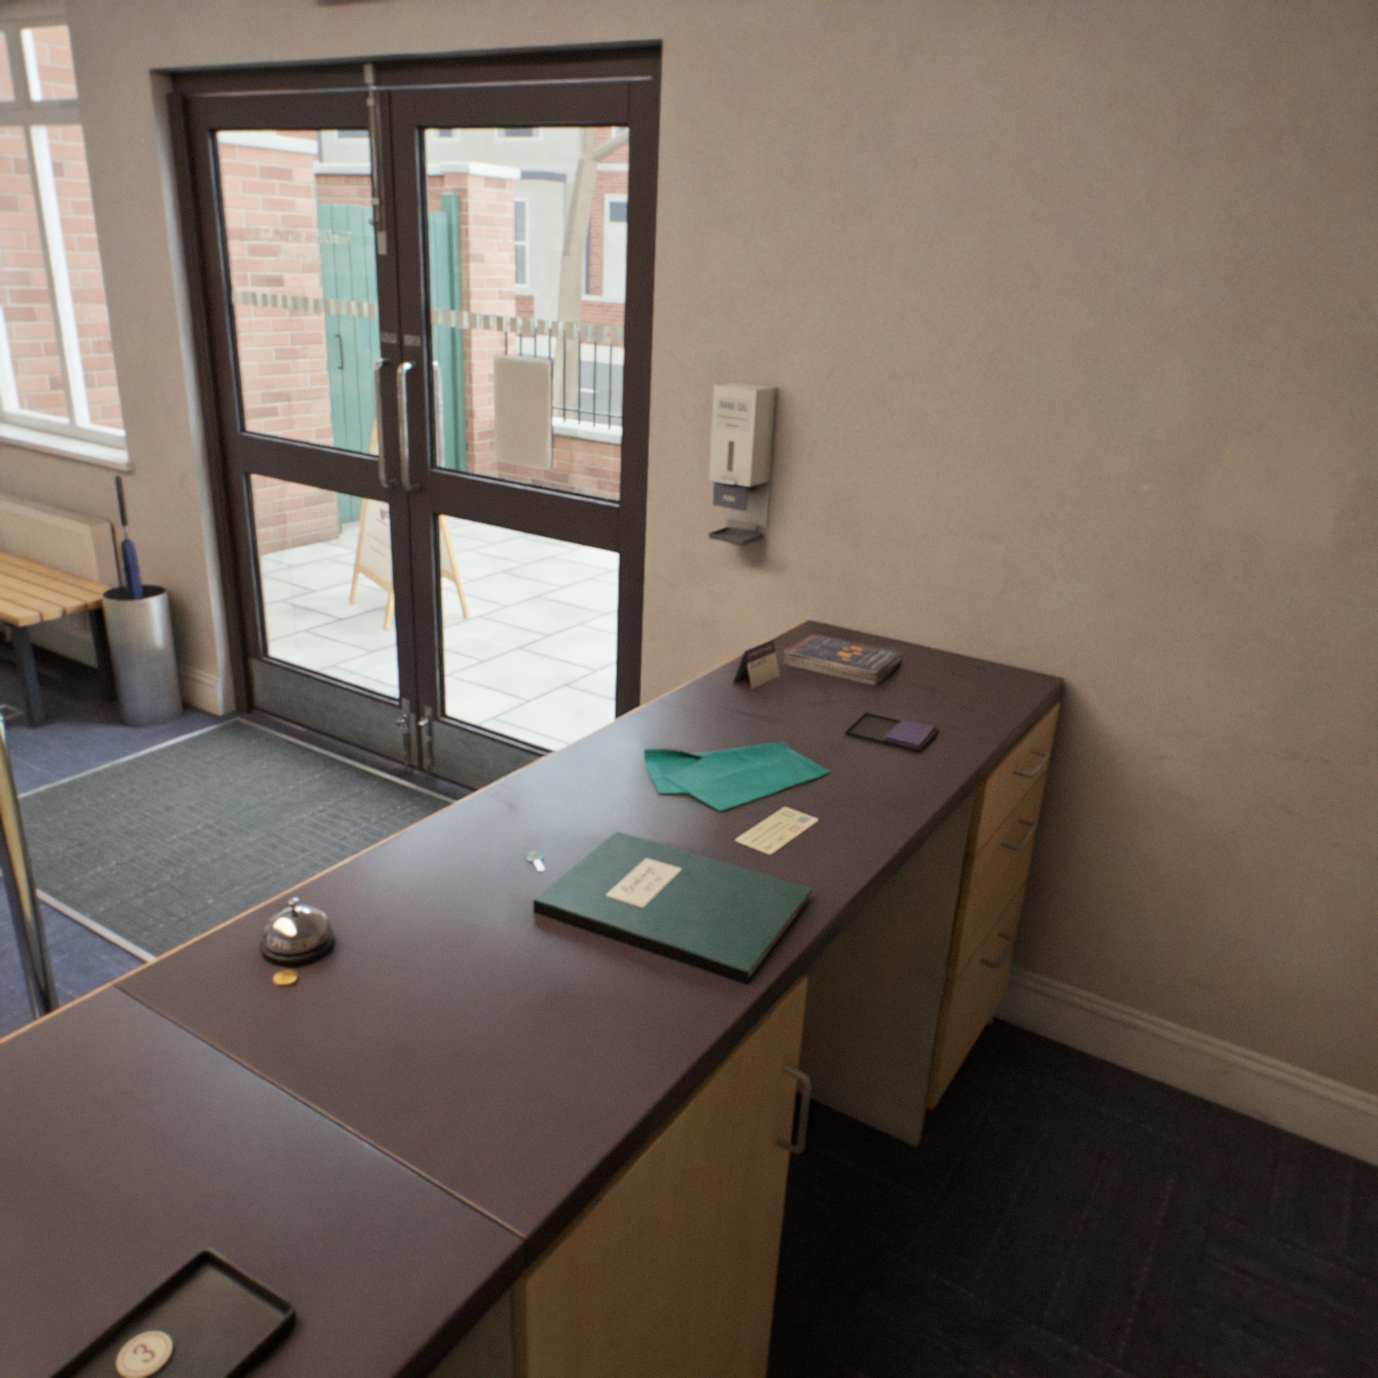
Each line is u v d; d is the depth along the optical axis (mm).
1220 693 2229
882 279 2354
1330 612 2081
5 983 2643
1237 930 2349
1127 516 2226
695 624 2878
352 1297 902
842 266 2392
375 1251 944
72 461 4227
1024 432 2287
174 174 3521
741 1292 1486
